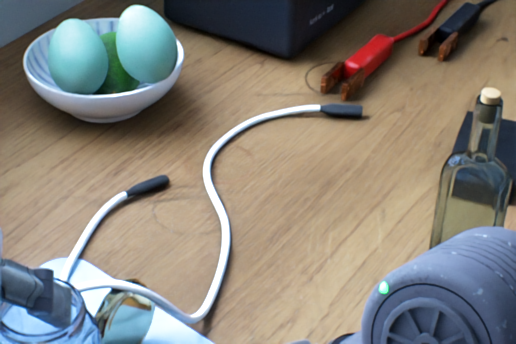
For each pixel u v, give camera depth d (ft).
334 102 3.658
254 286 2.841
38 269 1.980
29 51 3.525
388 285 1.359
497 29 4.182
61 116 3.512
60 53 3.256
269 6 3.768
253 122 3.499
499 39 4.110
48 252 2.918
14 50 3.880
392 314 1.349
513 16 4.289
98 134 3.430
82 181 3.209
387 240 3.031
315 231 3.053
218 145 3.368
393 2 4.343
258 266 2.912
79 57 3.248
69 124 3.473
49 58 3.291
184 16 4.008
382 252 2.984
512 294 1.322
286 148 3.408
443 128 3.547
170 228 3.036
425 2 4.357
